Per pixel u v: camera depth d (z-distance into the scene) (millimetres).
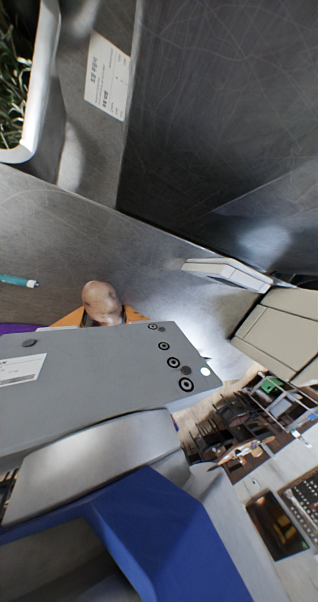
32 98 120
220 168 109
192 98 72
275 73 58
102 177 227
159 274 180
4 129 144
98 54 174
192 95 71
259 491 2654
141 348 88
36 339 83
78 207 126
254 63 56
